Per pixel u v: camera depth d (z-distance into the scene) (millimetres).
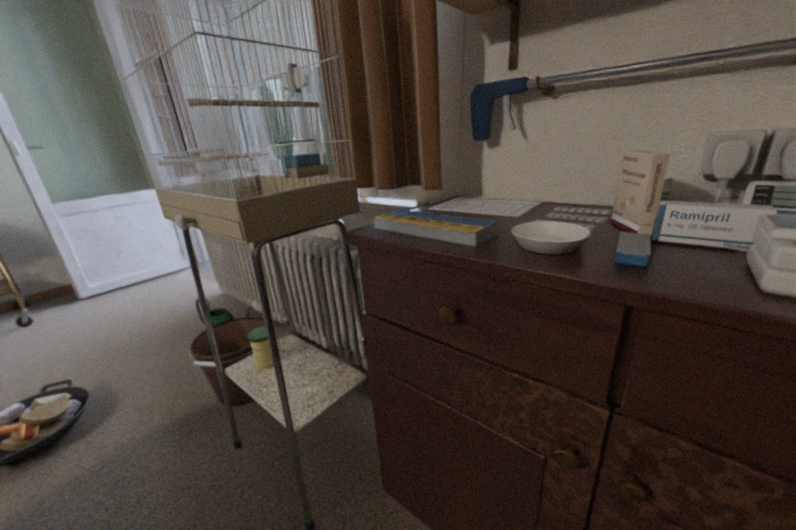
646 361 368
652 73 589
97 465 1120
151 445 1182
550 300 417
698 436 358
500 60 742
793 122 506
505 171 815
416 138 817
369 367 740
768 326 284
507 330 473
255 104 650
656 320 349
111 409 1363
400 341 638
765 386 309
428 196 989
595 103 656
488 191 861
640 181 479
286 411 762
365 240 589
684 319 333
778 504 332
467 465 621
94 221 2388
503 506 592
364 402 1305
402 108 806
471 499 647
